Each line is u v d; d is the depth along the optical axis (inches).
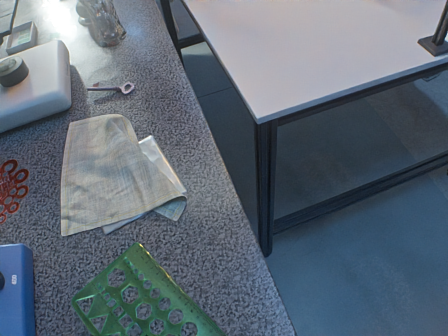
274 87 27.22
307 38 30.63
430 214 52.29
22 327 13.05
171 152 19.11
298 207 55.75
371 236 51.44
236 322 13.59
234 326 13.51
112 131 19.17
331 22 31.81
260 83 27.66
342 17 32.16
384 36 29.83
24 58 23.26
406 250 49.48
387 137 61.99
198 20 34.32
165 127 20.28
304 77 27.56
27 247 15.67
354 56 28.53
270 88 27.20
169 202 17.17
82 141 20.34
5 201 18.42
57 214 17.53
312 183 58.08
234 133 66.42
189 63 80.81
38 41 28.19
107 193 17.83
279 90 26.96
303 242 52.19
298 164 60.64
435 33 27.30
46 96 20.48
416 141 60.77
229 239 15.74
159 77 23.09
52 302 14.80
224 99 72.24
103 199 17.68
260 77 28.09
